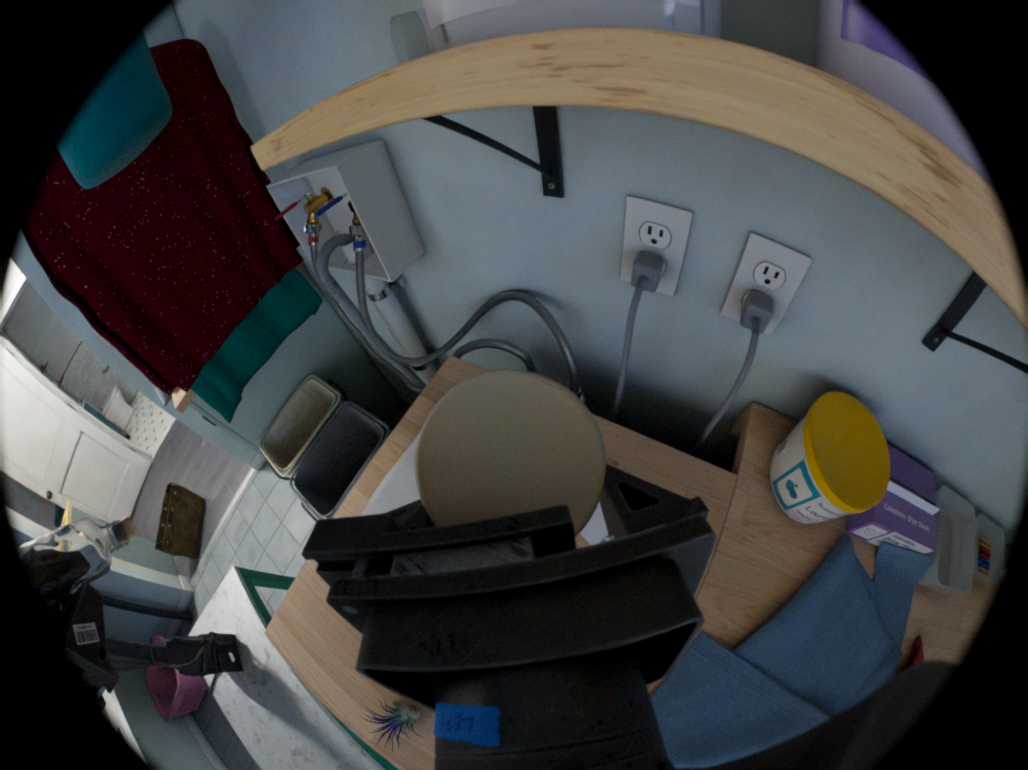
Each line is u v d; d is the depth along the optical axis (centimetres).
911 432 21.7
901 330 17.0
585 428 12.0
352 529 9.1
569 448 12.2
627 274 36.1
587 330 49.3
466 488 12.6
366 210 39.1
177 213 32.5
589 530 34.8
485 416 12.6
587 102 5.6
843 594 21.6
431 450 12.7
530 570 7.0
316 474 91.7
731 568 29.0
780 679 18.9
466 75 6.1
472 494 12.6
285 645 29.2
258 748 25.8
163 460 170.2
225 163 36.9
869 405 25.6
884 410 24.0
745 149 17.5
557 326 45.5
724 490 34.1
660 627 5.2
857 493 20.3
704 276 30.6
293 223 51.6
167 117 12.8
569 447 12.2
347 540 8.6
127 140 8.9
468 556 7.9
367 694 25.8
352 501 40.6
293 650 28.8
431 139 32.5
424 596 6.7
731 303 30.5
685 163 22.0
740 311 30.5
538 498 12.3
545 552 8.6
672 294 34.6
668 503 10.7
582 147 26.0
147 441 188.6
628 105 5.3
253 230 50.8
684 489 35.3
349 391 128.2
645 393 53.8
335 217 56.6
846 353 24.3
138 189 22.4
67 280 15.0
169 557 118.3
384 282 62.2
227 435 127.4
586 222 33.7
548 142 26.7
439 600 6.7
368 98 7.6
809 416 26.3
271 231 54.1
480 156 32.2
